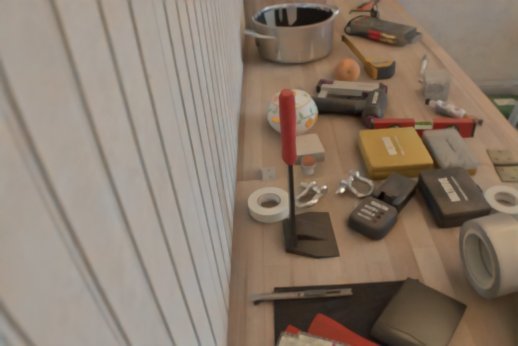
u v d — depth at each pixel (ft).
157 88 1.043
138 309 0.797
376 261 2.192
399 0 7.661
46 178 0.512
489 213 2.272
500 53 8.222
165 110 1.111
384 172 2.661
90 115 0.649
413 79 3.768
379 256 2.216
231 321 1.988
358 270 2.158
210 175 1.789
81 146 0.608
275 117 3.108
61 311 0.512
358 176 2.633
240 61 3.953
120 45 0.791
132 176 0.825
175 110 1.225
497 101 8.364
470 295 1.961
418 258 2.177
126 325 0.728
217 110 2.138
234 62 3.298
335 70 3.722
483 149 2.862
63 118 0.557
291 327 1.921
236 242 2.392
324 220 2.454
